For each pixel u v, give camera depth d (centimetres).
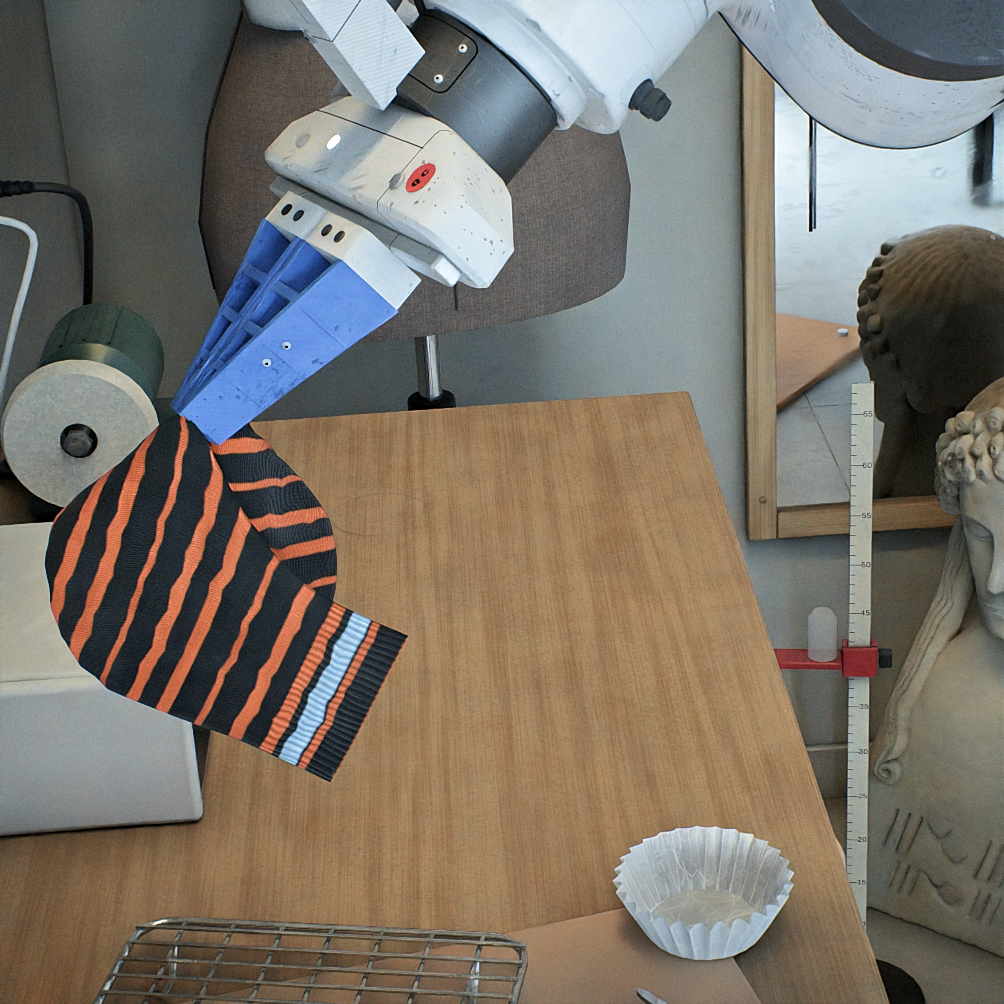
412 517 146.1
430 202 64.1
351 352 231.3
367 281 66.9
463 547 141.6
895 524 240.6
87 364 138.8
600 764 117.0
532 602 134.2
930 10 59.6
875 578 245.8
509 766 117.4
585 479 150.0
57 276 210.9
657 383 234.5
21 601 118.3
